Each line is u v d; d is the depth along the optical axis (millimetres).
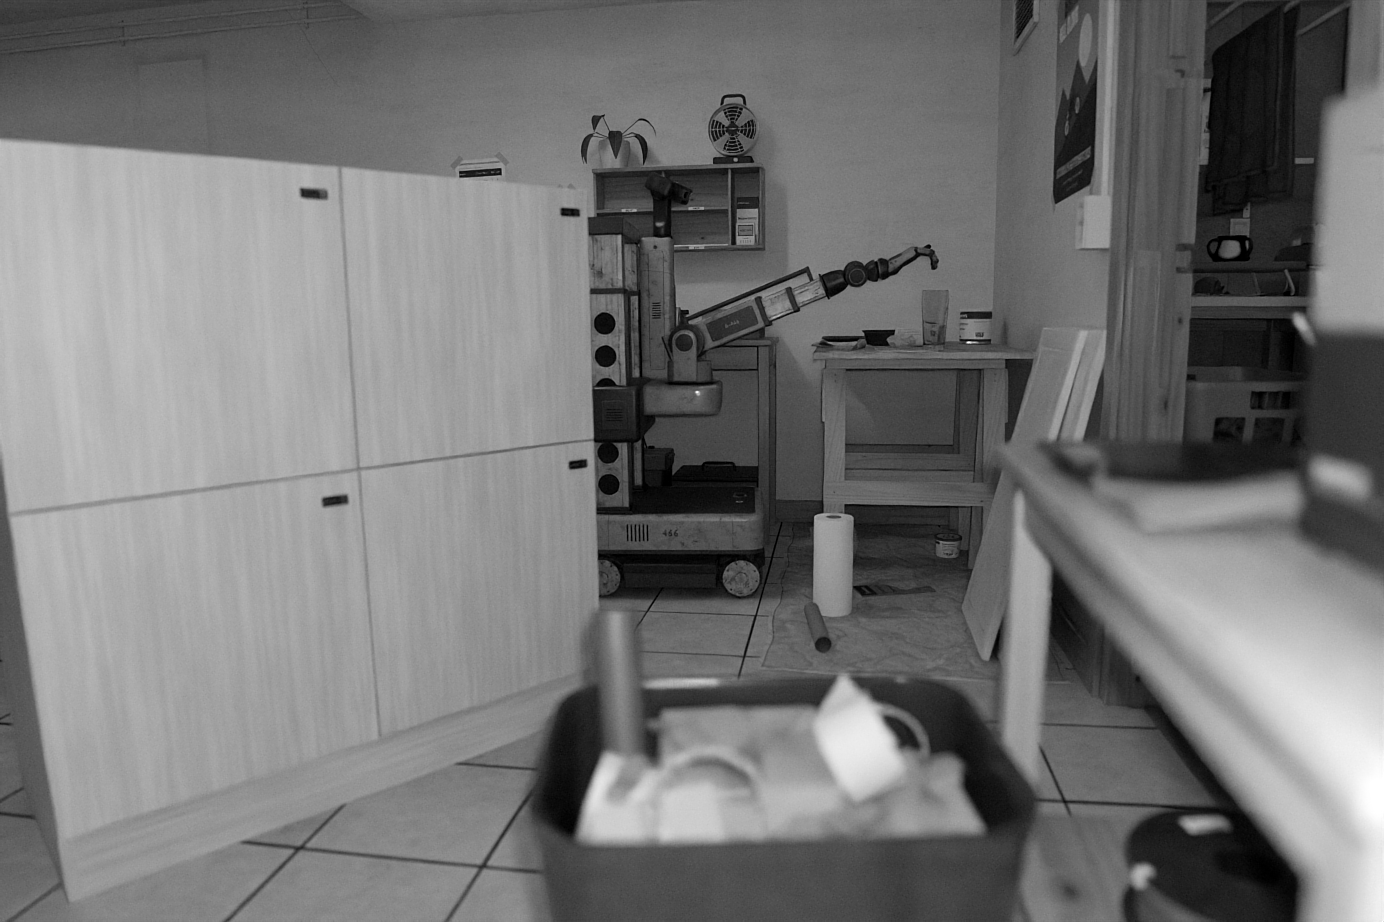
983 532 2753
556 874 648
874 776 724
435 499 1649
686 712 861
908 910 643
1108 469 681
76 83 3951
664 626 2534
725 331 2811
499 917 1301
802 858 628
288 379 1445
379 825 1542
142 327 1292
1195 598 430
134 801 1348
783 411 3717
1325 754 288
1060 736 1840
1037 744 935
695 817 697
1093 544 567
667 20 3537
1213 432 2135
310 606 1509
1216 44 3258
